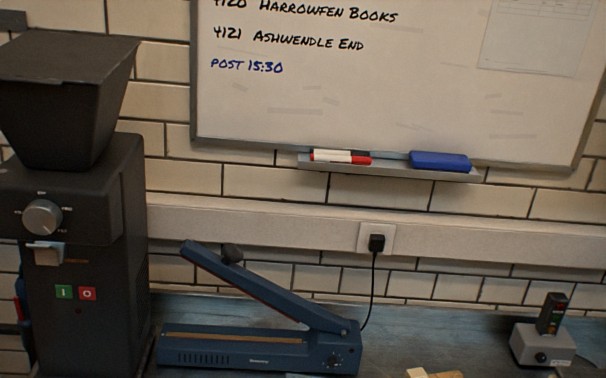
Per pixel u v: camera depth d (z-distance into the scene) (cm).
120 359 116.8
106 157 100.5
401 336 144.7
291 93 119.3
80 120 85.8
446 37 114.4
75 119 85.7
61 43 96.5
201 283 144.0
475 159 127.1
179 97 120.6
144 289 122.5
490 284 146.2
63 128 86.9
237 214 128.8
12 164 93.7
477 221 134.2
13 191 88.3
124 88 101.7
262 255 140.4
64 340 114.0
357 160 121.2
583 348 147.5
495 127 124.0
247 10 111.1
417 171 121.3
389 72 117.6
